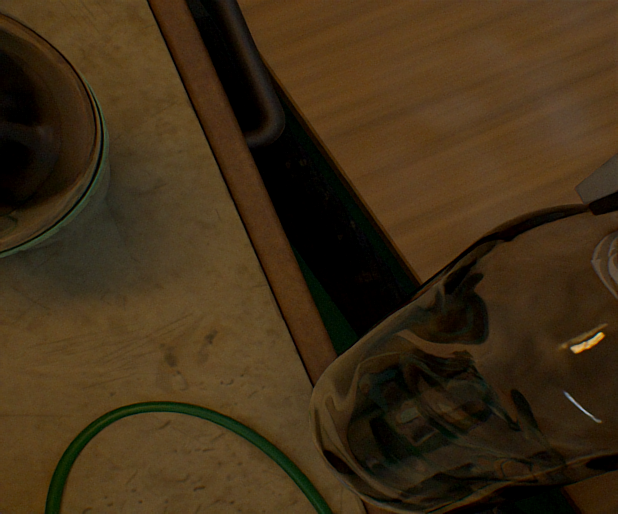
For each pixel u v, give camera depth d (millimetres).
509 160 470
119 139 292
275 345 298
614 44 479
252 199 297
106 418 285
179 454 293
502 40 470
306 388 299
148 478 291
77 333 288
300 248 1187
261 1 452
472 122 467
